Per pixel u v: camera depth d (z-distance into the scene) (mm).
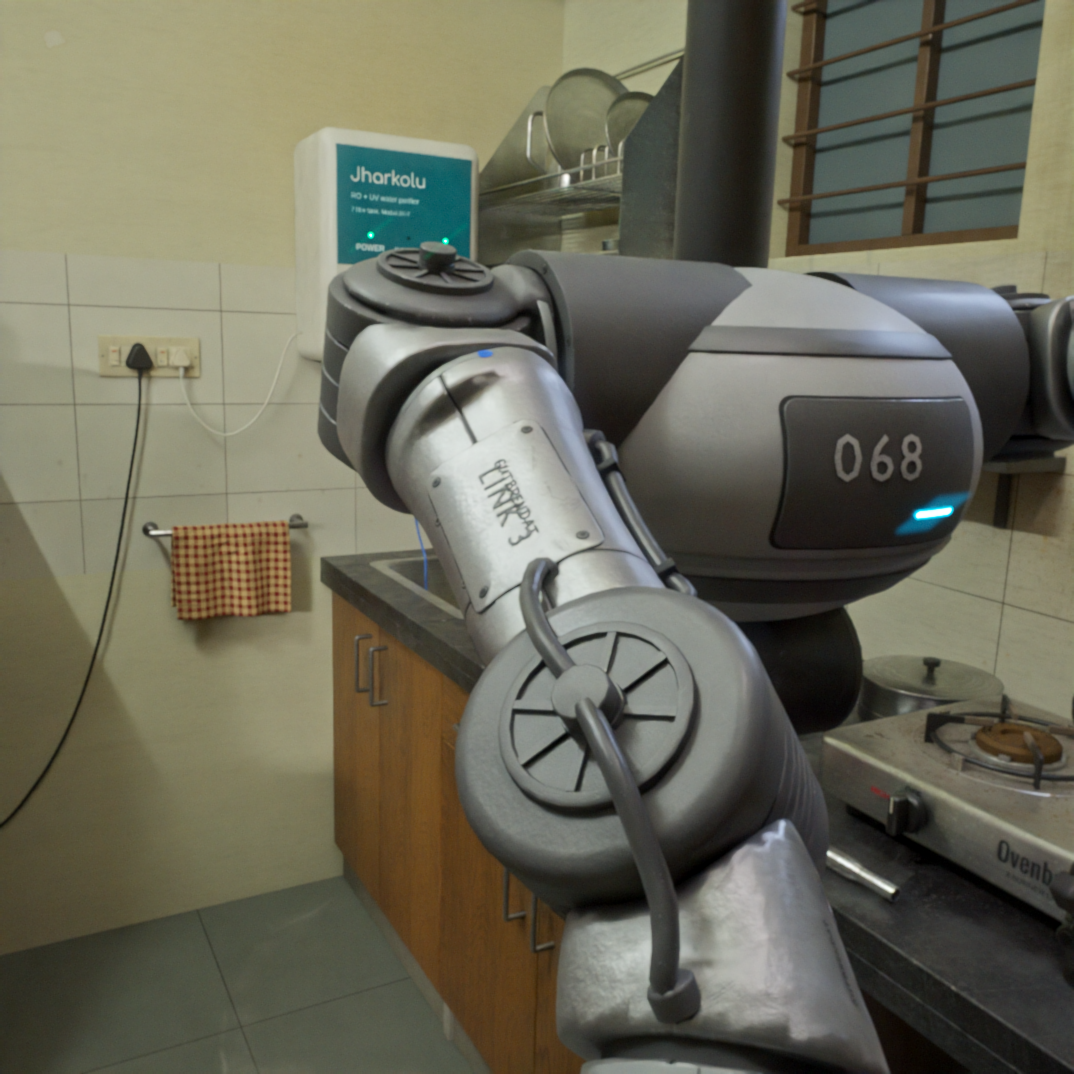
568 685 242
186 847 2364
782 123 1922
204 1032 1983
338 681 2405
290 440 2303
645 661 250
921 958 877
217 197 2132
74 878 2253
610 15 2261
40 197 1976
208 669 2311
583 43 2366
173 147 2074
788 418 426
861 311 470
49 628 2131
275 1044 1956
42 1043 1939
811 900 224
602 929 225
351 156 2036
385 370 376
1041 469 1354
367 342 393
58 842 2221
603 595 271
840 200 1884
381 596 2038
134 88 2019
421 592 2074
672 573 328
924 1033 869
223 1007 2058
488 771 250
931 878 1011
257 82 2128
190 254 2127
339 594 2269
